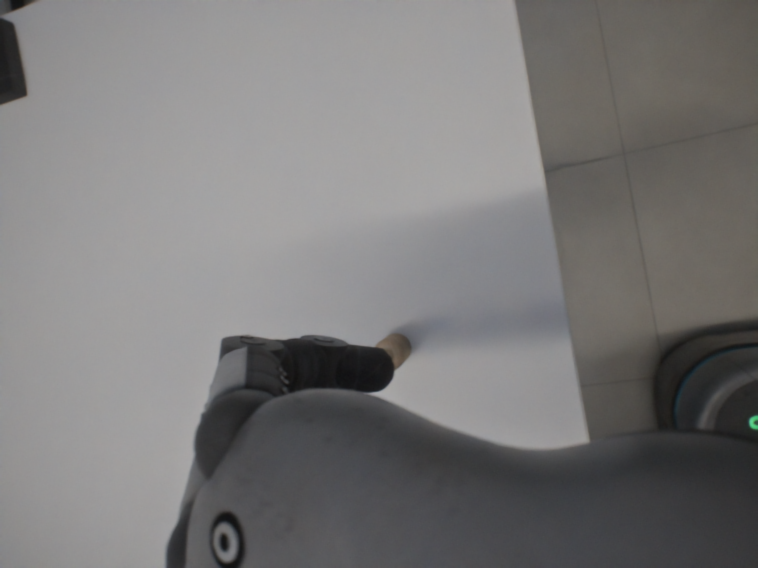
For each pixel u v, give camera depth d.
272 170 0.351
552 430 0.313
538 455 0.066
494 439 0.323
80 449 0.413
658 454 0.057
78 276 0.402
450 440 0.071
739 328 0.960
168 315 0.382
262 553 0.071
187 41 0.362
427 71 0.319
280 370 0.118
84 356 0.406
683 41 0.954
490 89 0.309
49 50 0.395
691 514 0.050
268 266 0.357
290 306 0.355
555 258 0.306
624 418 1.025
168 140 0.372
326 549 0.066
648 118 0.978
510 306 0.315
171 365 0.384
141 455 0.397
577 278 1.031
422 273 0.328
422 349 0.331
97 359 0.402
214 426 0.085
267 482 0.073
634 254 1.000
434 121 0.320
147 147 0.377
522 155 0.307
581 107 1.008
